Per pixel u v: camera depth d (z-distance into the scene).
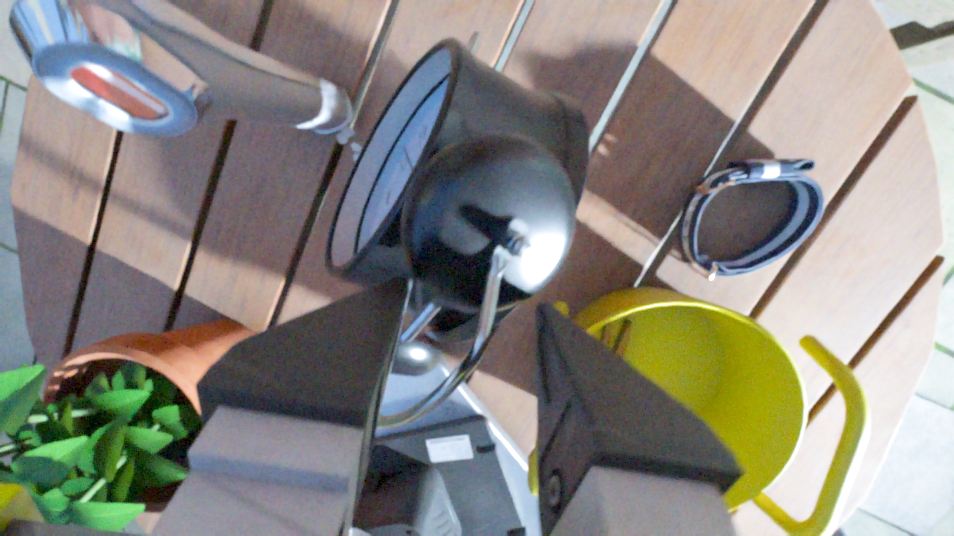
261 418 0.065
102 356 0.252
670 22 0.264
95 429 0.236
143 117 0.156
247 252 0.331
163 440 0.241
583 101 0.280
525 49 0.277
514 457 0.332
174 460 0.293
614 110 0.284
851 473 0.210
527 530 0.345
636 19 0.266
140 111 0.155
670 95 0.274
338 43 0.288
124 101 0.150
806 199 0.264
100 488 0.207
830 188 0.277
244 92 0.181
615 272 0.304
